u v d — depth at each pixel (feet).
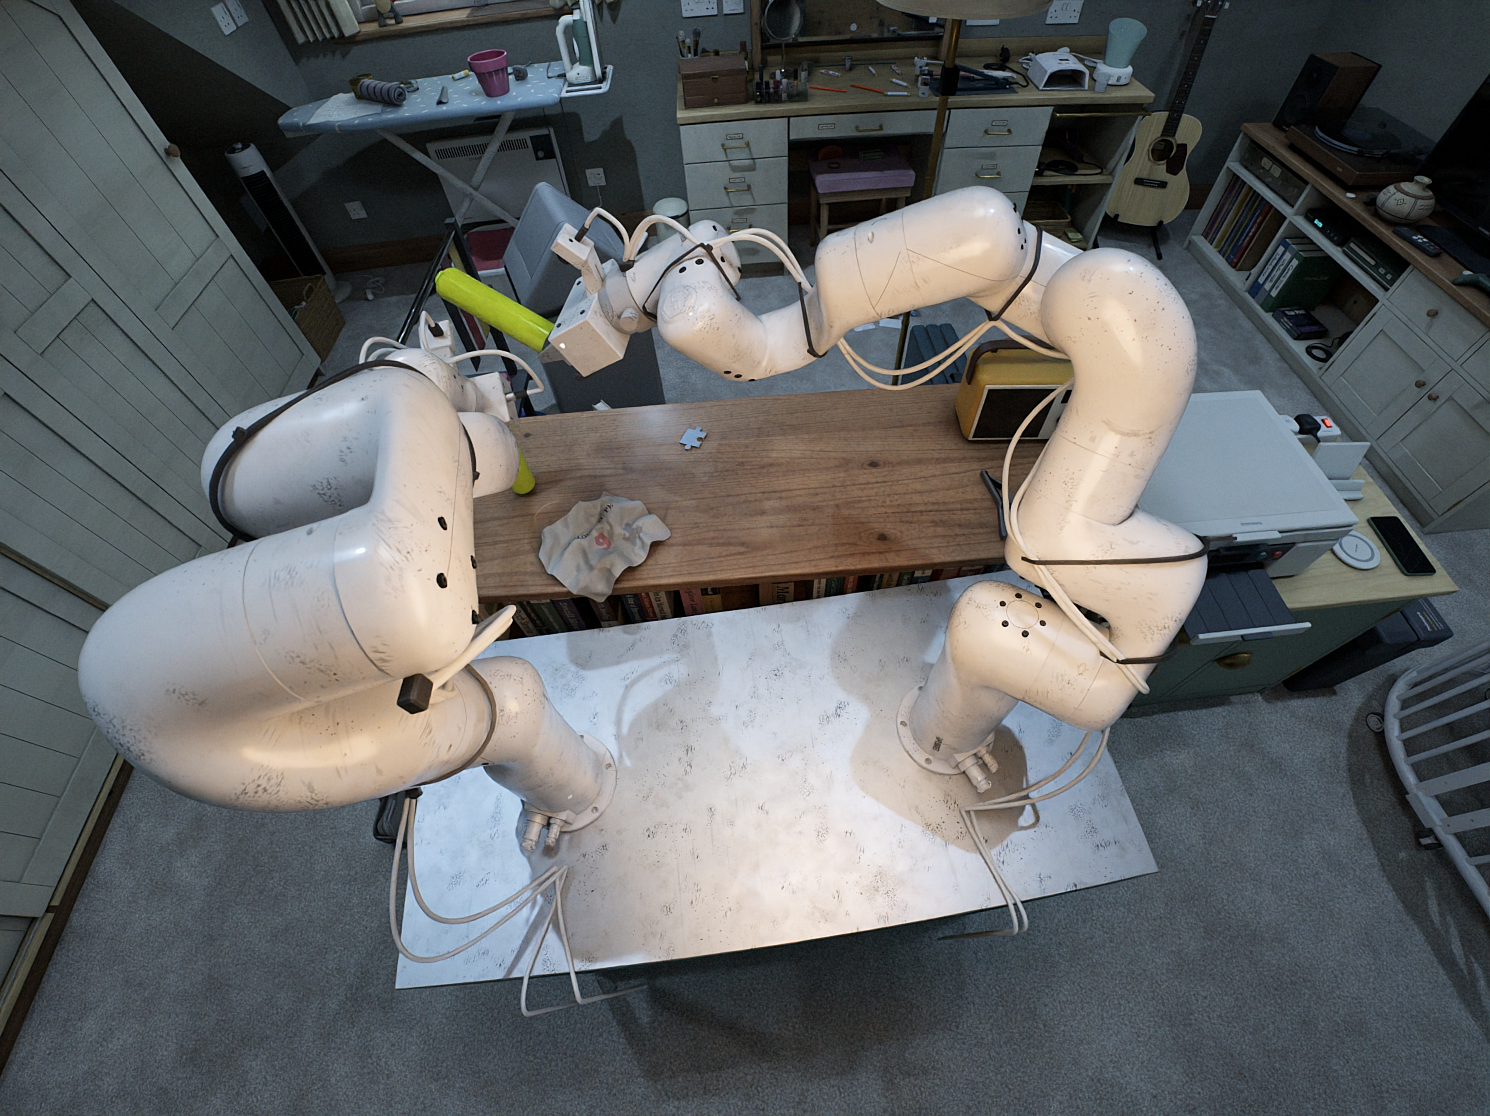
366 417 1.043
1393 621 4.472
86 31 5.225
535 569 3.050
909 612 2.924
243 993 4.436
